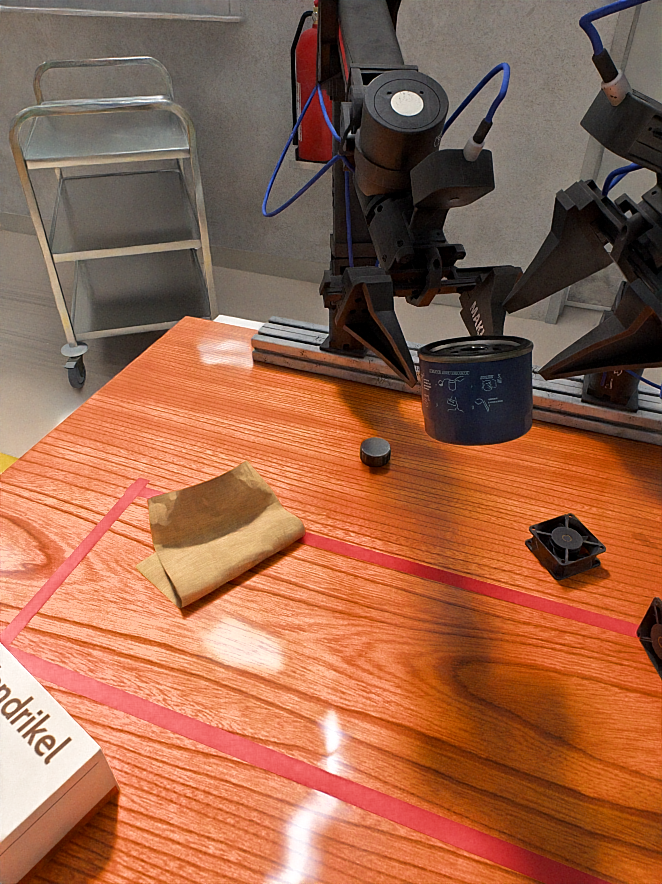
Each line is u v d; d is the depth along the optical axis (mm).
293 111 2325
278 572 669
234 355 1012
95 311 2255
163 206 2300
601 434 854
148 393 928
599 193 441
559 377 403
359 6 641
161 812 486
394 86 459
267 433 854
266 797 495
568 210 417
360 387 941
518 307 458
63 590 650
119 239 2053
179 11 2405
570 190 434
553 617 626
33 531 714
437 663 586
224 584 657
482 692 564
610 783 504
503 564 678
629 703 556
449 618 624
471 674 577
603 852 466
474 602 639
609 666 584
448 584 657
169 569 658
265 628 615
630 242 381
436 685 569
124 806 490
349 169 530
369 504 749
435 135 457
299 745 527
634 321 350
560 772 510
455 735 533
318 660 588
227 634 610
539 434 854
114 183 2509
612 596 645
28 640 604
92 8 2519
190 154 1872
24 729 466
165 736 532
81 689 565
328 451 825
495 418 420
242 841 471
